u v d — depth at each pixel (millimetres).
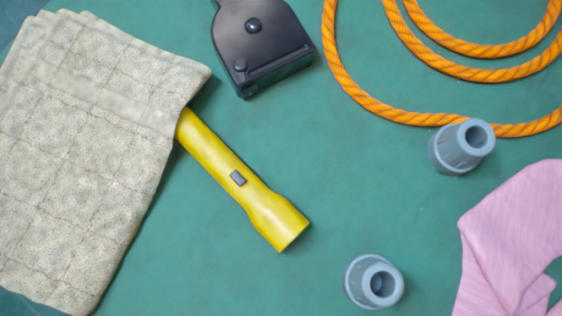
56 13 422
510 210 408
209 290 387
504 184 413
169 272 389
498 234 399
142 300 384
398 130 424
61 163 391
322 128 422
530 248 400
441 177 416
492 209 405
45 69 408
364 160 417
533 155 424
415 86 434
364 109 427
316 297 389
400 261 398
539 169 417
